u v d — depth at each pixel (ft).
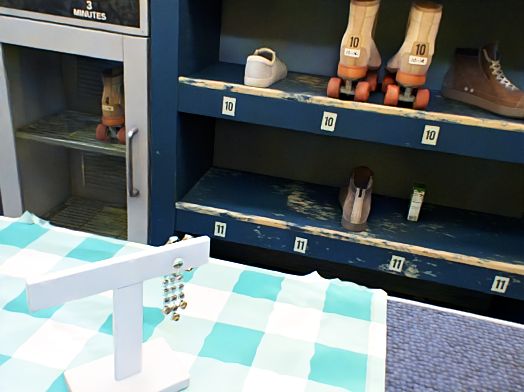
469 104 4.838
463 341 1.227
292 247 5.073
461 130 4.263
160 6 4.402
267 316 1.227
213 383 1.020
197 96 4.662
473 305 6.293
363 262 4.961
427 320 1.287
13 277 1.279
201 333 1.150
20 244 1.418
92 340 1.100
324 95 4.702
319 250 5.017
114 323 0.916
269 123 4.609
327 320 1.236
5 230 1.478
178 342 1.117
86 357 1.054
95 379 0.970
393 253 4.850
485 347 1.216
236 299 1.277
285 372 1.065
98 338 1.107
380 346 1.170
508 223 5.588
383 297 1.346
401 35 5.257
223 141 6.167
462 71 4.846
